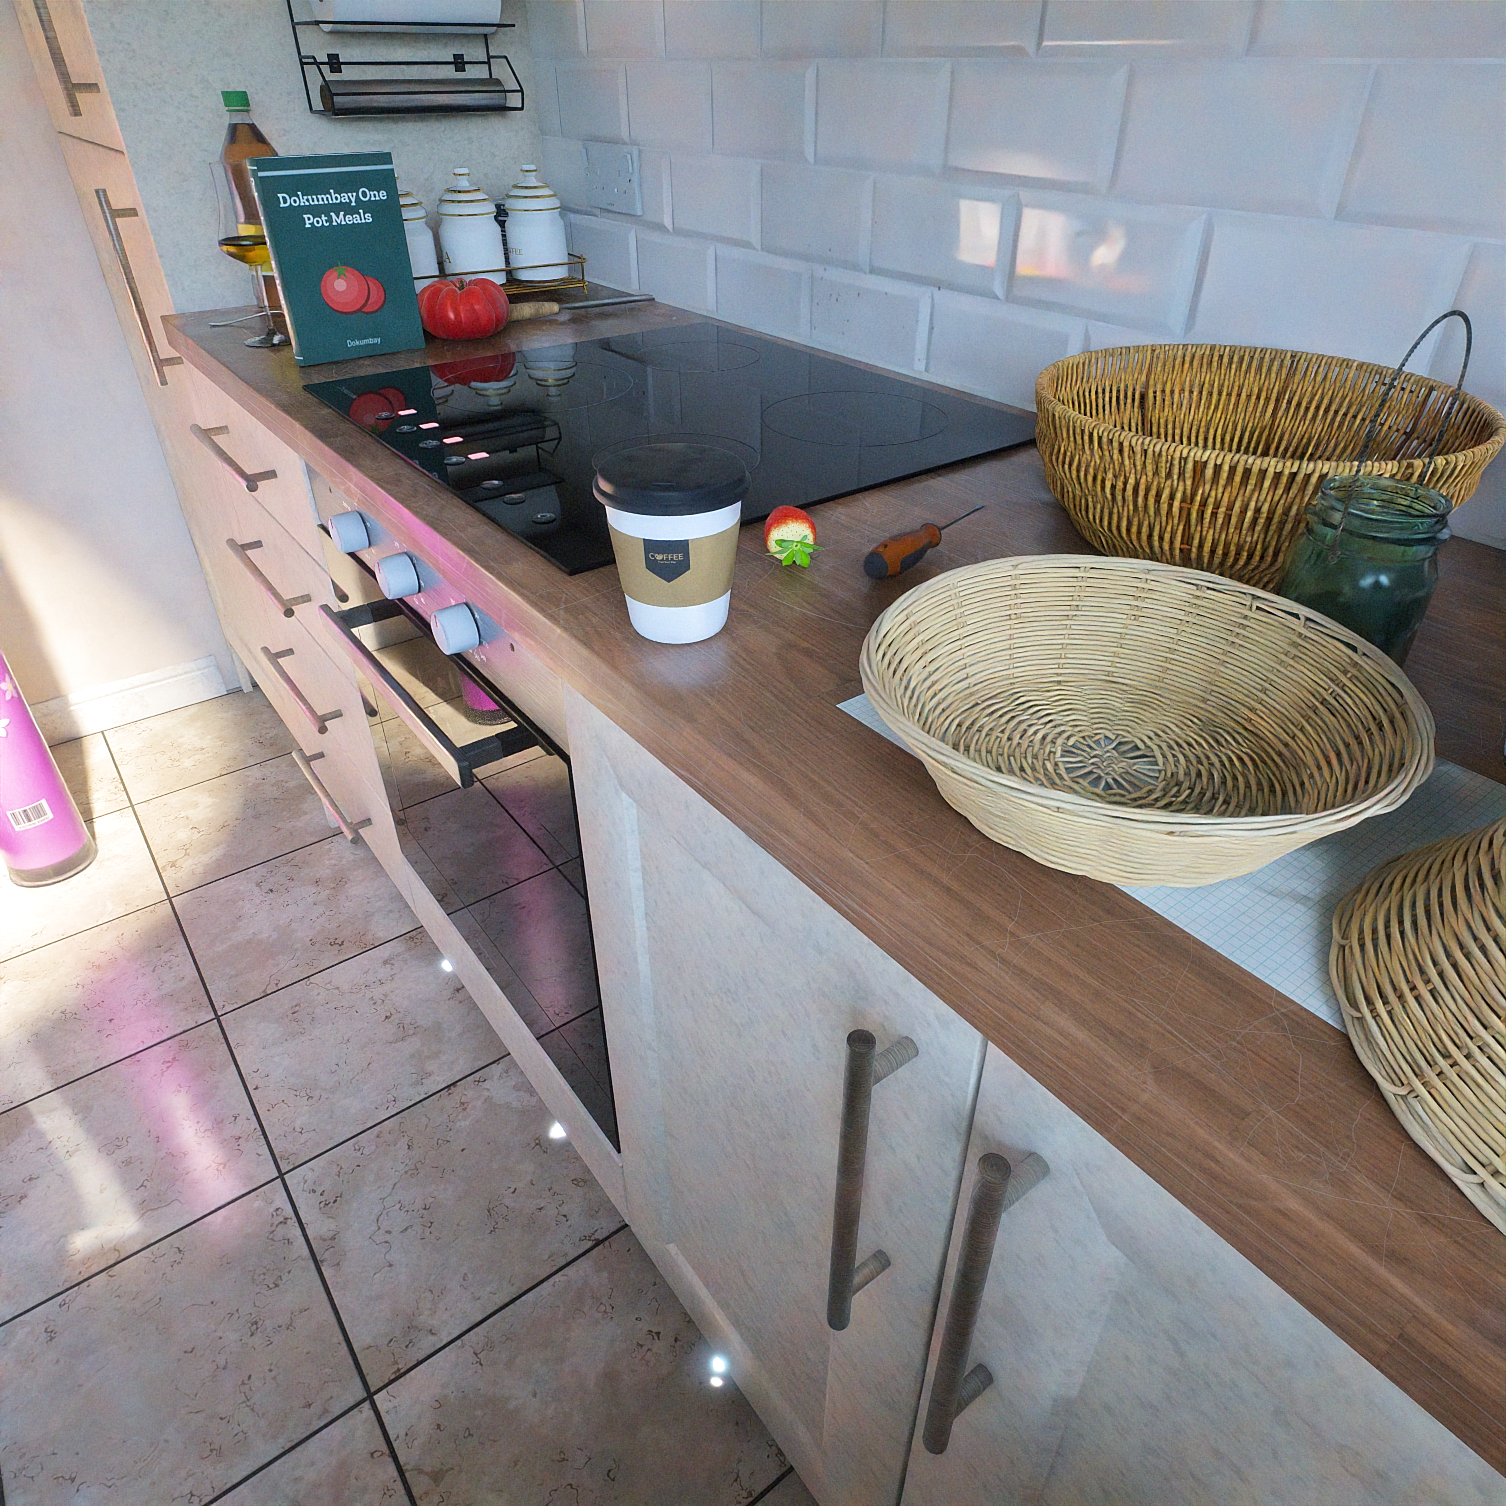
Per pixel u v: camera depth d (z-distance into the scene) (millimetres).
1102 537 662
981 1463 598
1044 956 398
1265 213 786
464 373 1112
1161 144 827
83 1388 1108
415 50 1432
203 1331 1157
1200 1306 394
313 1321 1166
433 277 1379
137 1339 1150
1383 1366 306
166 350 1598
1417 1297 289
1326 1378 354
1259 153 771
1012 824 428
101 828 1914
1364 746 451
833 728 534
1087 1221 434
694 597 586
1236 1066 355
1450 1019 333
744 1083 708
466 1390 1106
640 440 917
